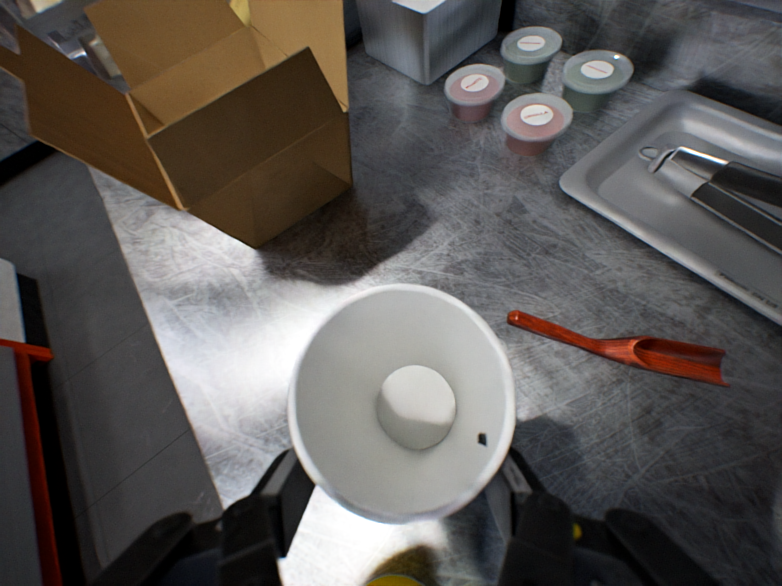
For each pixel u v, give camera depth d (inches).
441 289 10.36
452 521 7.66
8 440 40.72
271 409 9.58
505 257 10.48
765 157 10.23
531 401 8.50
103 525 42.22
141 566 2.68
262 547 2.61
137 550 2.85
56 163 82.96
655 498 7.22
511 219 11.08
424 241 11.29
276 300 11.25
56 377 53.75
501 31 15.98
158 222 14.07
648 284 9.32
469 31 14.41
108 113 10.09
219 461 9.18
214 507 40.91
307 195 11.70
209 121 7.29
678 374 7.72
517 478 3.67
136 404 49.08
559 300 9.56
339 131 10.14
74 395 51.63
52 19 19.92
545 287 9.81
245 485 8.78
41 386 53.47
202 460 43.73
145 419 47.76
